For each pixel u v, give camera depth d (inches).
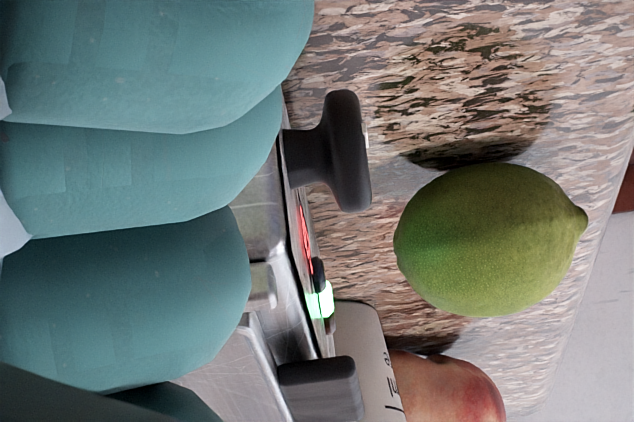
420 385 30.74
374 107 20.10
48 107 3.81
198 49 3.77
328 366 18.40
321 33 17.88
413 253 21.73
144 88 3.80
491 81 19.77
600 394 122.21
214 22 3.76
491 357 33.96
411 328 30.81
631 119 21.79
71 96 3.78
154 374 5.43
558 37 18.77
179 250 5.25
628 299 124.63
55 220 4.72
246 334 15.81
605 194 24.68
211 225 5.36
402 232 21.99
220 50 3.79
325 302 20.53
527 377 36.29
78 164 4.57
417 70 19.18
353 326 28.07
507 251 21.21
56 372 5.23
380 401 27.61
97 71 3.73
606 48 19.25
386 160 21.94
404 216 22.12
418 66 19.07
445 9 17.69
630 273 125.34
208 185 4.78
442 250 21.39
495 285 21.37
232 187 4.87
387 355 28.61
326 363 18.42
